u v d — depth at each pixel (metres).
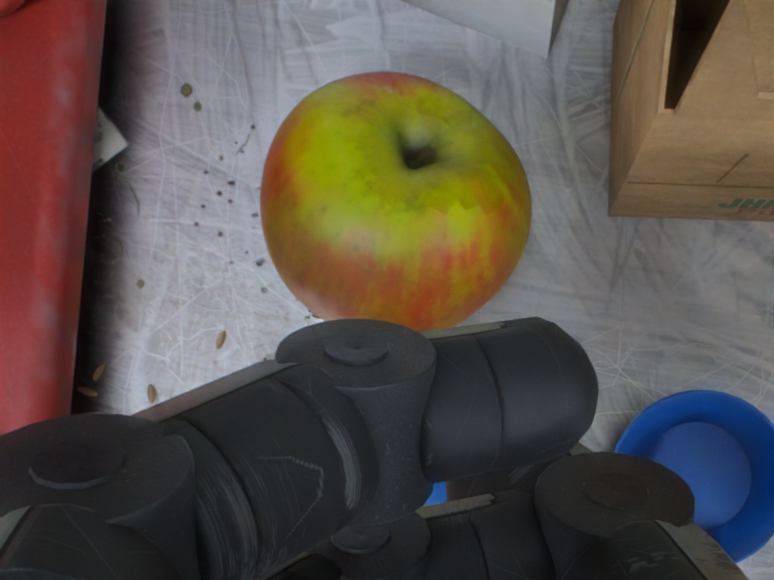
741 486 0.347
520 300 0.348
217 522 0.119
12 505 0.107
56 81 0.306
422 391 0.141
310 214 0.279
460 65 0.342
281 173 0.282
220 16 0.338
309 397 0.132
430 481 0.151
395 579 0.154
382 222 0.276
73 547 0.101
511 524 0.167
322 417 0.132
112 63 0.338
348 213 0.276
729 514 0.348
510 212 0.293
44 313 0.310
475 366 0.146
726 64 0.207
